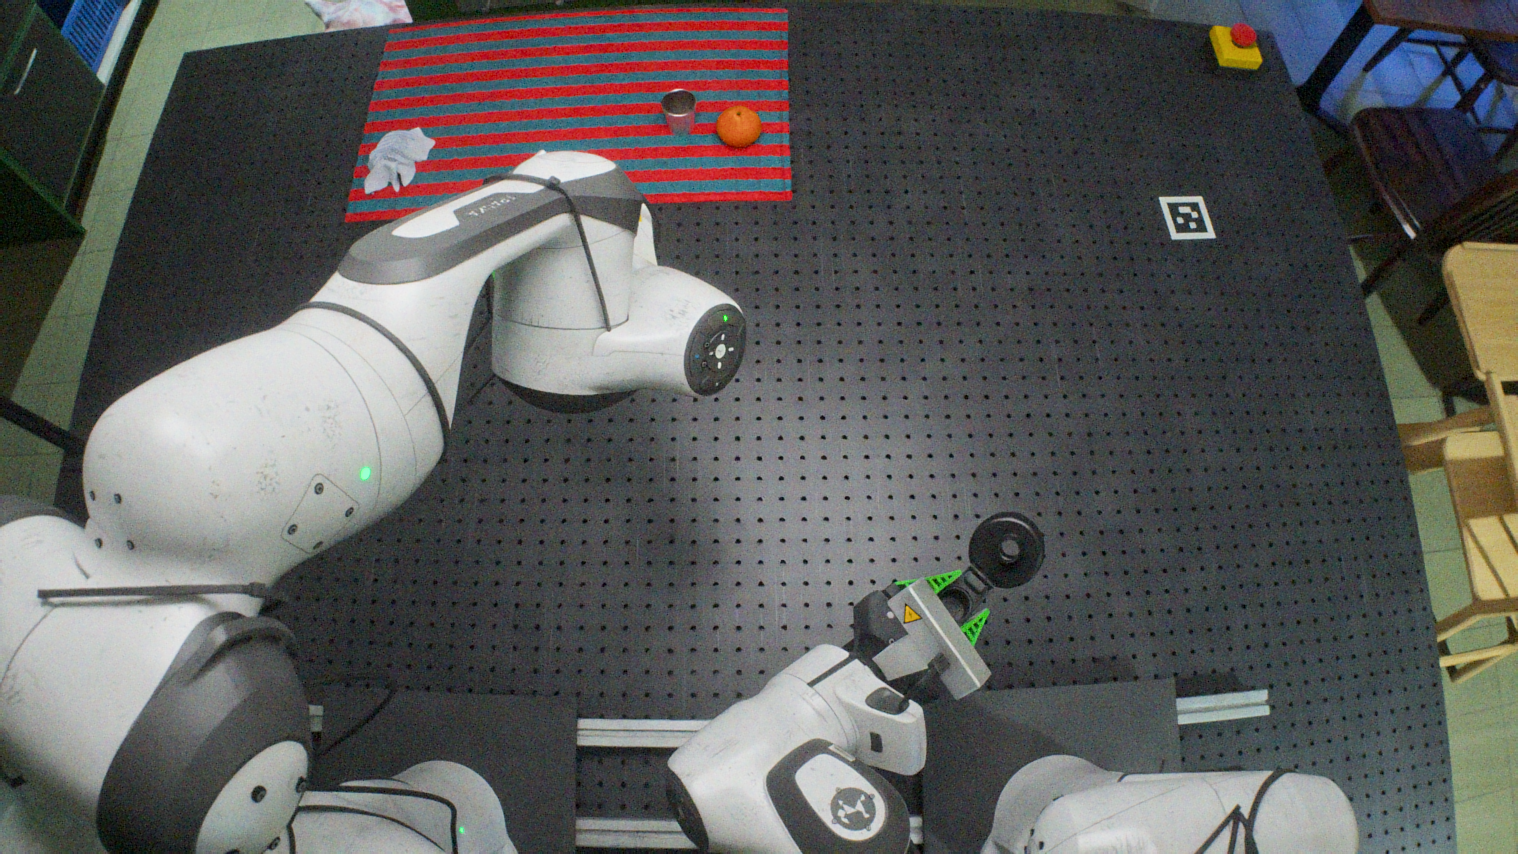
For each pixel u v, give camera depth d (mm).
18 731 282
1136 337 1130
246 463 337
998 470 1070
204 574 329
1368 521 1040
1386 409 1092
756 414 1097
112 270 1187
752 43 1297
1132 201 1202
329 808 574
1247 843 527
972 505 1056
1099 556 1033
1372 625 993
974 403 1100
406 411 421
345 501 387
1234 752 948
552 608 1019
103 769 279
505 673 993
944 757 924
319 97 1284
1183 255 1172
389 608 1018
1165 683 944
